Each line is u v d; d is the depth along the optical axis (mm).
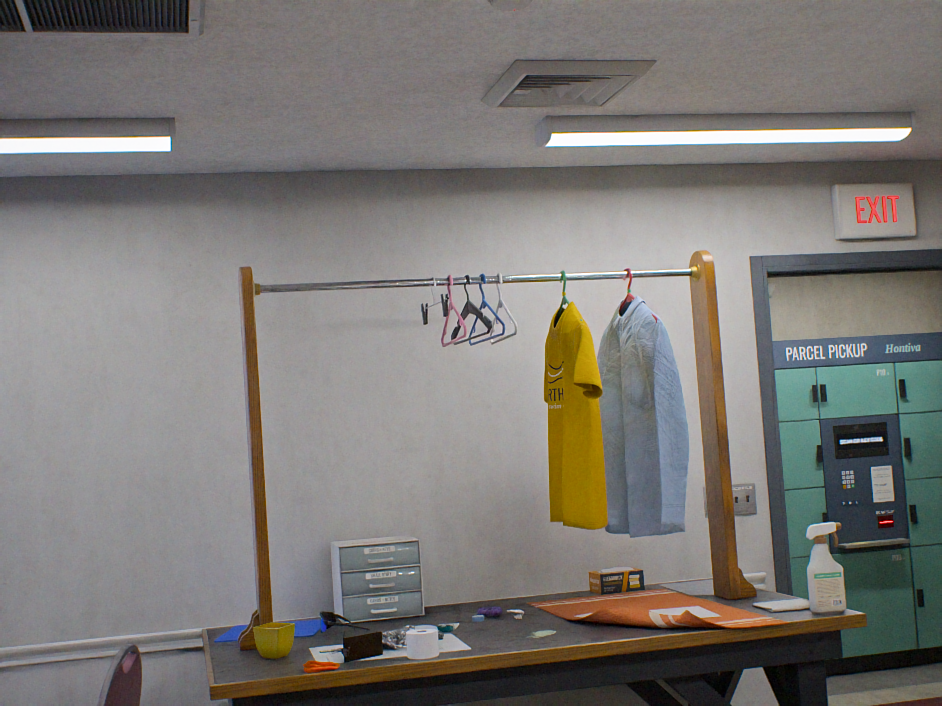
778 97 3826
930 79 3733
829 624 3589
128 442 4219
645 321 3944
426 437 4450
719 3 2912
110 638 4144
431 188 4517
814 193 4861
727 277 4754
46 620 4122
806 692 3659
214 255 4327
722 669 3565
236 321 4328
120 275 4251
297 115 3657
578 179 4646
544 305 4583
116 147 3586
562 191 4629
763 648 3597
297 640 3826
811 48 3328
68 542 4154
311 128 3820
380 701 3341
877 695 6577
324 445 4367
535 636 3607
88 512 4175
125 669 3818
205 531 4256
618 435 4147
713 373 4083
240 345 4325
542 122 3893
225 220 4344
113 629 4167
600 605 4105
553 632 3655
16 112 3427
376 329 4436
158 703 4183
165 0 2613
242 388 4317
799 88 3735
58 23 2742
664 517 3791
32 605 4115
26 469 4140
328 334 4397
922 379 7334
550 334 4085
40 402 4165
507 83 3393
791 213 4833
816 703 3663
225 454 4289
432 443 4453
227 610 4254
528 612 4082
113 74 3143
